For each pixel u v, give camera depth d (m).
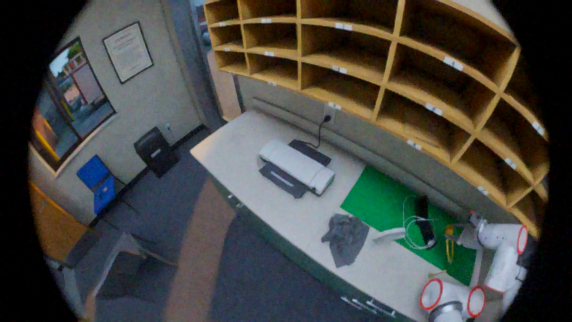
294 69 0.665
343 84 0.570
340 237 0.656
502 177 0.286
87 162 1.192
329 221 0.712
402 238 0.643
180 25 1.253
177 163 2.182
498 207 0.437
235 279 1.307
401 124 0.426
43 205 0.576
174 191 1.894
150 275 1.239
